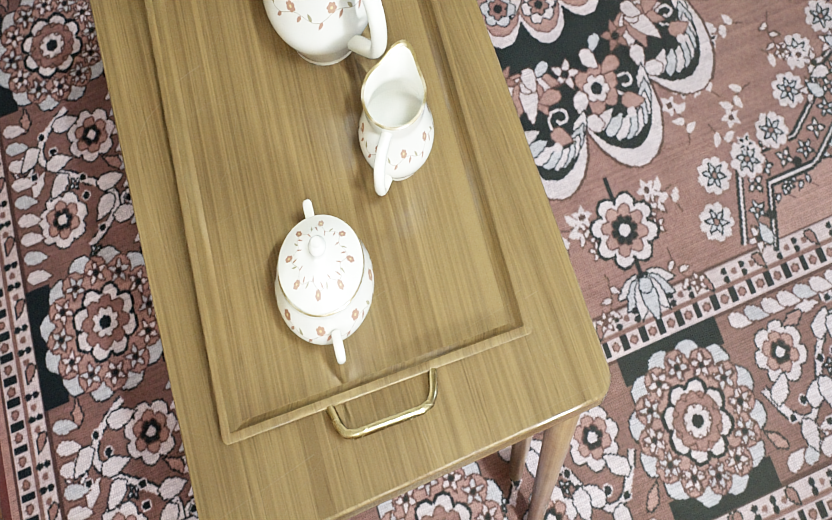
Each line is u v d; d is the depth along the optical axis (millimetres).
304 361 987
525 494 1475
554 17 1735
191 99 1084
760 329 1547
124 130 1083
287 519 946
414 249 1022
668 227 1605
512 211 1041
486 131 1072
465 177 1046
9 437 1522
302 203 1041
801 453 1484
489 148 1065
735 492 1468
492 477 1484
